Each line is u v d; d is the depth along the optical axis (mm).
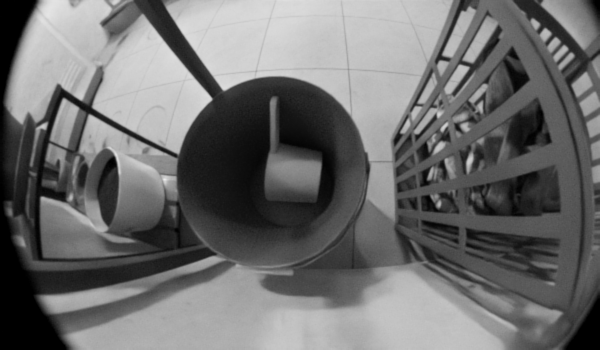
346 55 612
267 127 424
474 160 251
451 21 168
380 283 319
